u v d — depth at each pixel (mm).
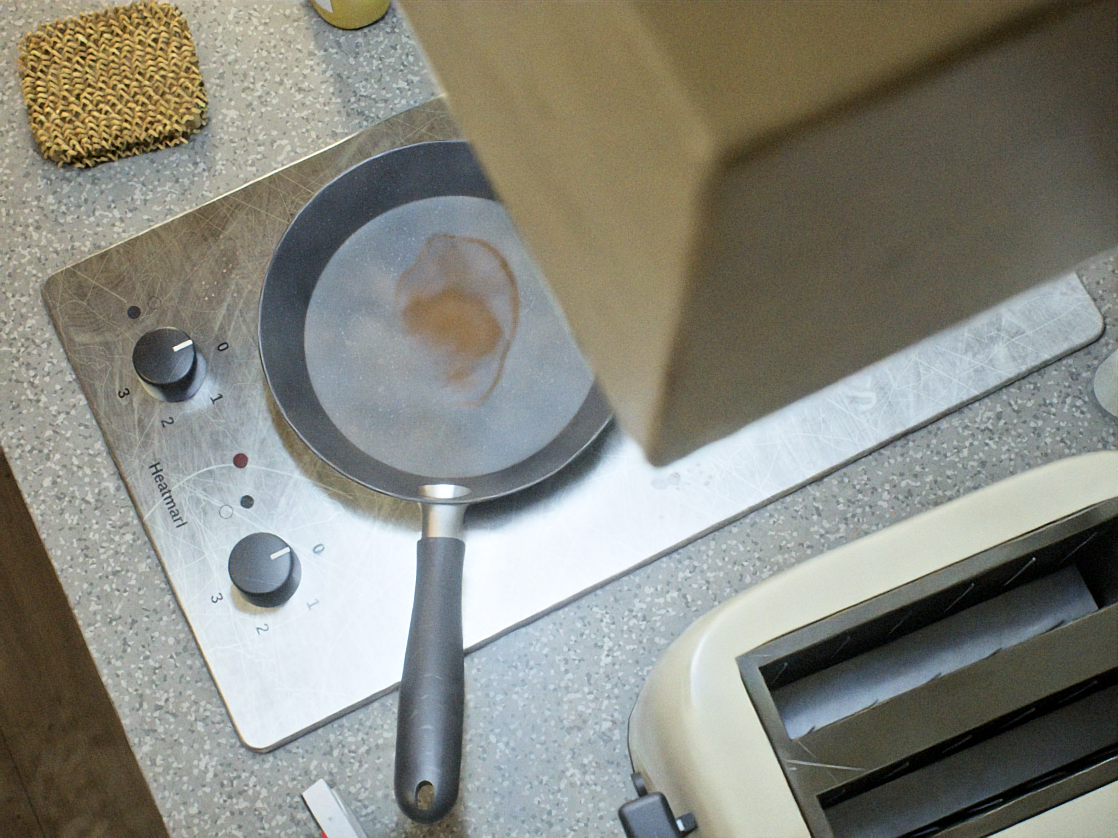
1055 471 785
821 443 981
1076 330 997
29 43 1038
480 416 973
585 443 940
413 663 888
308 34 1059
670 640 958
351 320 989
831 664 875
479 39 251
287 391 958
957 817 832
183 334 974
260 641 954
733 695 760
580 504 973
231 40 1058
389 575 963
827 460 978
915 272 244
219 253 1015
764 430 983
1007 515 780
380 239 1002
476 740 945
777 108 177
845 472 982
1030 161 222
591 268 249
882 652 835
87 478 986
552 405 975
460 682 886
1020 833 743
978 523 779
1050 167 228
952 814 815
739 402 263
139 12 1043
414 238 1002
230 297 1008
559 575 962
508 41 233
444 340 985
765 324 232
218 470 980
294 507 974
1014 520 779
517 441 969
